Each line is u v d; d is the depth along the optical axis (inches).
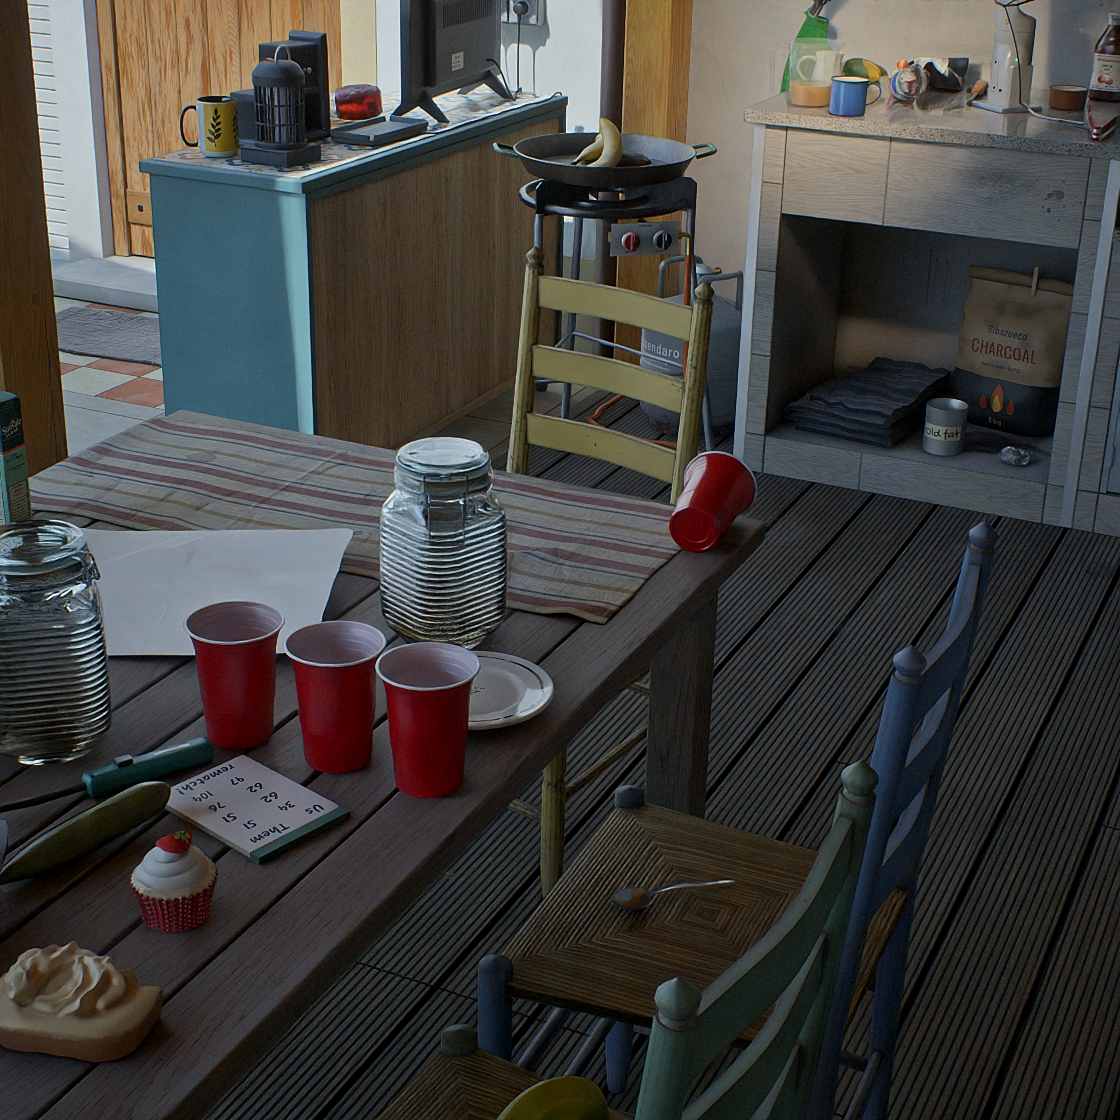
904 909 83.13
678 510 86.03
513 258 188.43
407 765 65.15
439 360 177.83
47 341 108.91
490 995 75.74
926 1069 98.01
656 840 85.63
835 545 164.69
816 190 168.54
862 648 145.19
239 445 98.91
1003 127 161.86
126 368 207.06
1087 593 156.17
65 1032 51.29
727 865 83.67
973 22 183.28
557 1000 75.88
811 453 178.01
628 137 169.41
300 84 152.84
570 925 79.08
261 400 159.28
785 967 51.90
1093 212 158.60
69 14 229.90
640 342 202.00
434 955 106.42
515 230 187.62
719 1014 48.93
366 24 212.23
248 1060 53.38
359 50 213.81
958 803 123.56
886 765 65.98
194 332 159.81
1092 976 106.01
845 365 196.87
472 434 189.48
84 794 65.43
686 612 82.15
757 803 122.92
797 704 136.16
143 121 234.25
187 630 66.91
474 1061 70.87
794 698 137.03
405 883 60.83
